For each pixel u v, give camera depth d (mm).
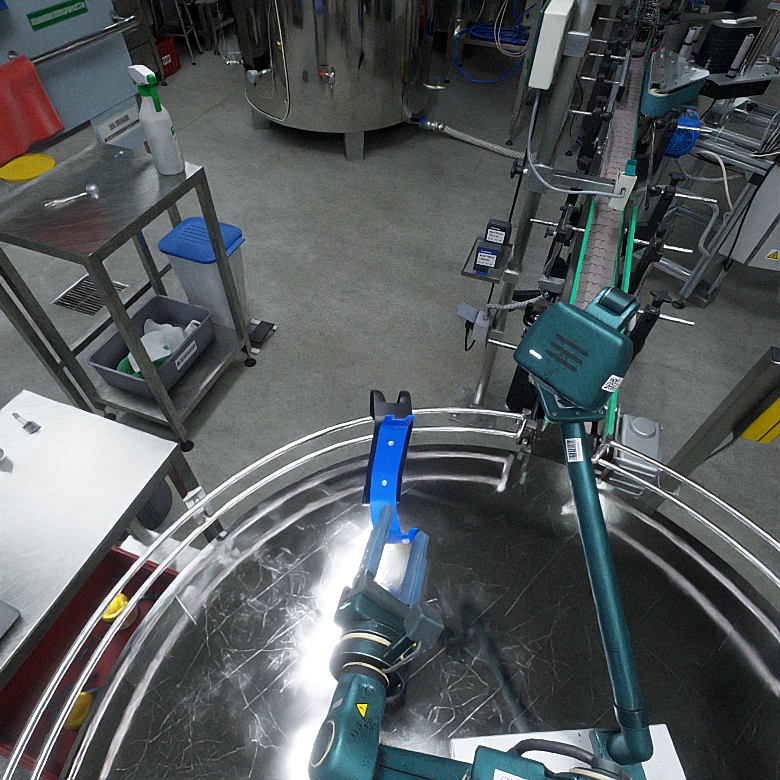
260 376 2126
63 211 1344
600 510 531
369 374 2146
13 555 768
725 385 2148
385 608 481
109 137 1643
